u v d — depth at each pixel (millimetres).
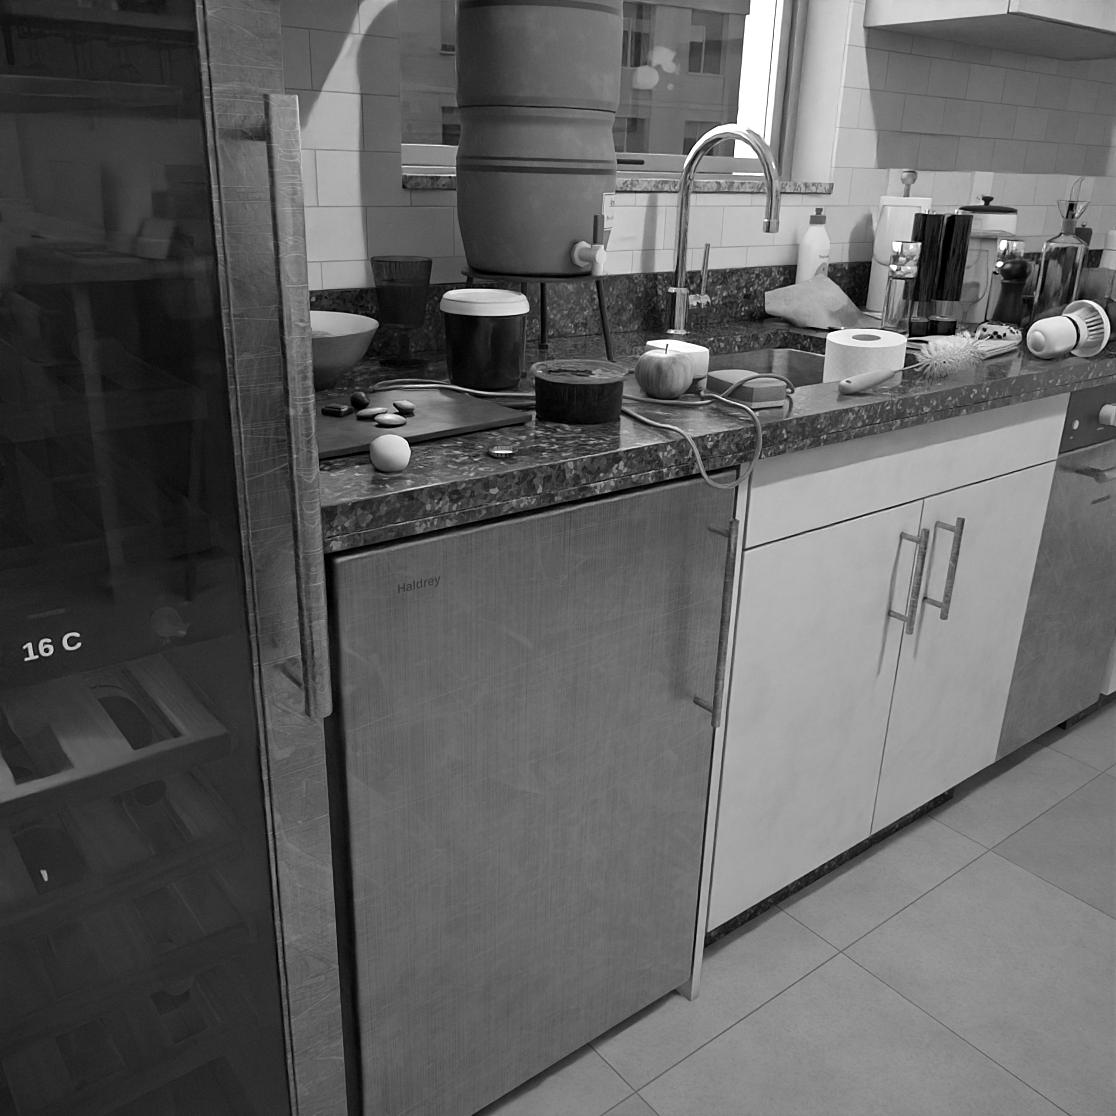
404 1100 1214
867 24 2006
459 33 1348
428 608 1021
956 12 1863
